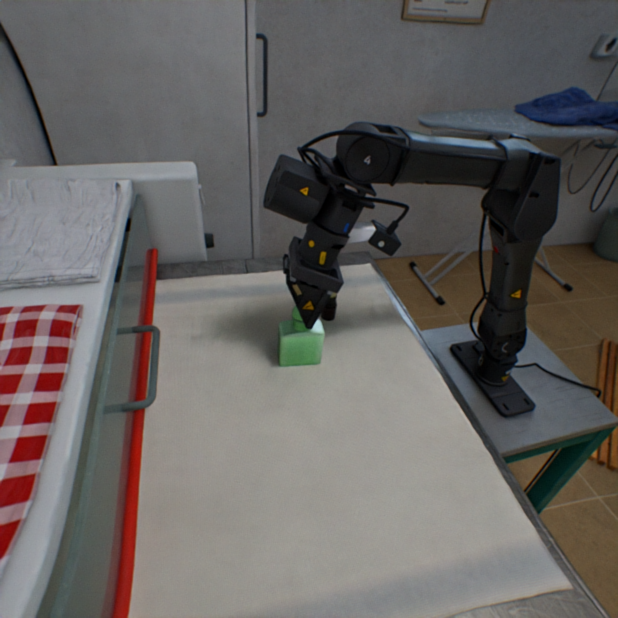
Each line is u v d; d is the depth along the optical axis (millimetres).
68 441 357
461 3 1786
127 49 1123
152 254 863
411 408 646
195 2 1094
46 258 551
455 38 1873
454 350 878
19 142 1062
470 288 2376
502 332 714
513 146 527
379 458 575
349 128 512
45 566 293
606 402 1740
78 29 1078
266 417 615
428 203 2399
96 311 490
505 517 521
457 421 633
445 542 494
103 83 1159
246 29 1163
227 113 1285
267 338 745
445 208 2448
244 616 423
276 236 2300
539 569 477
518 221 559
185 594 436
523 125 1786
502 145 520
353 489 538
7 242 575
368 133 474
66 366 415
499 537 501
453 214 2489
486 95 2075
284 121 1934
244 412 620
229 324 769
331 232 551
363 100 1957
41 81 1126
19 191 667
